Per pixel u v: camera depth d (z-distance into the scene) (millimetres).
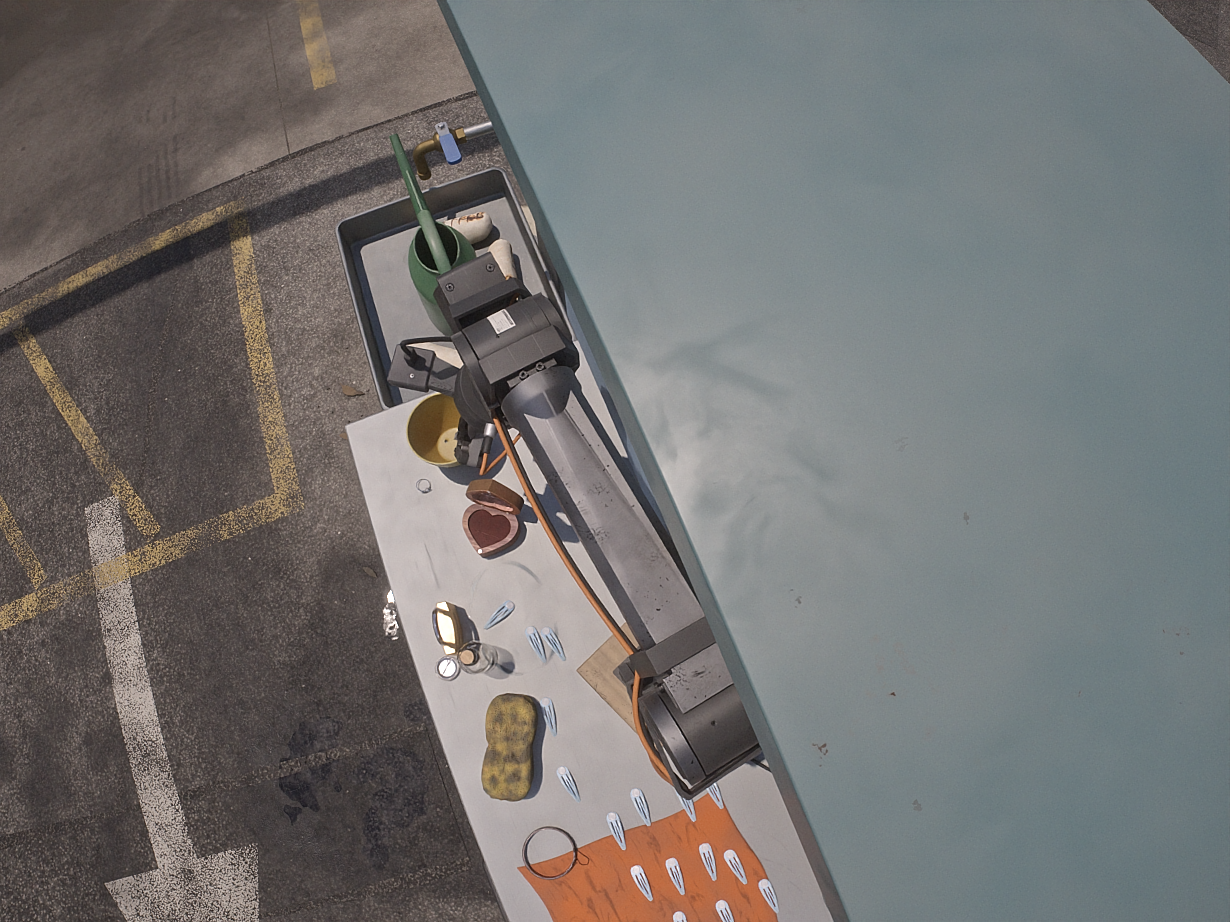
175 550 1756
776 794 746
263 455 1854
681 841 728
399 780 1580
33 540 1759
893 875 146
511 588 824
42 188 2220
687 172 203
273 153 2225
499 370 407
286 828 1529
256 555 1761
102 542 1763
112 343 1978
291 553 1764
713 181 200
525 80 227
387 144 2227
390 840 1530
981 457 165
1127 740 140
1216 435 151
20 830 1481
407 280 1520
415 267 1314
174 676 1647
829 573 167
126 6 2604
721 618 172
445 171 2182
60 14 2613
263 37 2457
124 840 1491
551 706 776
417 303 1500
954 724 152
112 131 2306
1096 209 173
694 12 219
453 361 1370
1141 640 145
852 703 159
